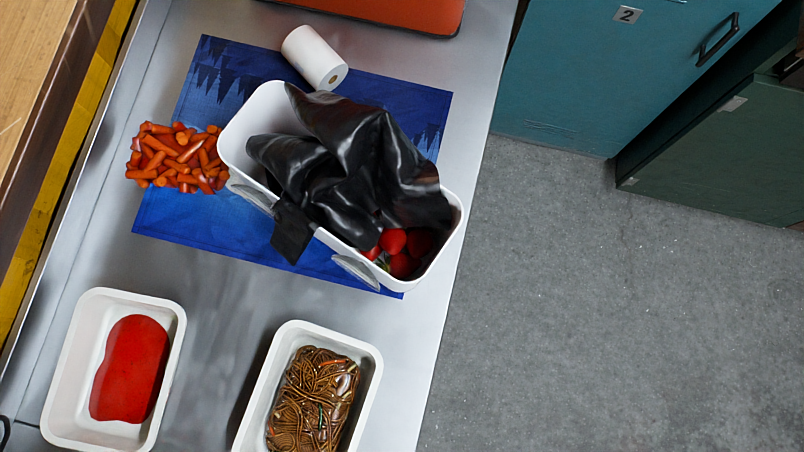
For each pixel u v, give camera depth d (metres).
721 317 1.681
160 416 0.722
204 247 0.821
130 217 0.831
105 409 0.770
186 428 0.769
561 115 1.527
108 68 0.824
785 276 1.709
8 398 0.745
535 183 1.766
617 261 1.715
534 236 1.729
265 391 0.744
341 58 0.888
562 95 1.427
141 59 0.860
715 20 1.044
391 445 0.766
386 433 0.769
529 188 1.762
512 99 1.509
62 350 0.739
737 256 1.721
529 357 1.652
